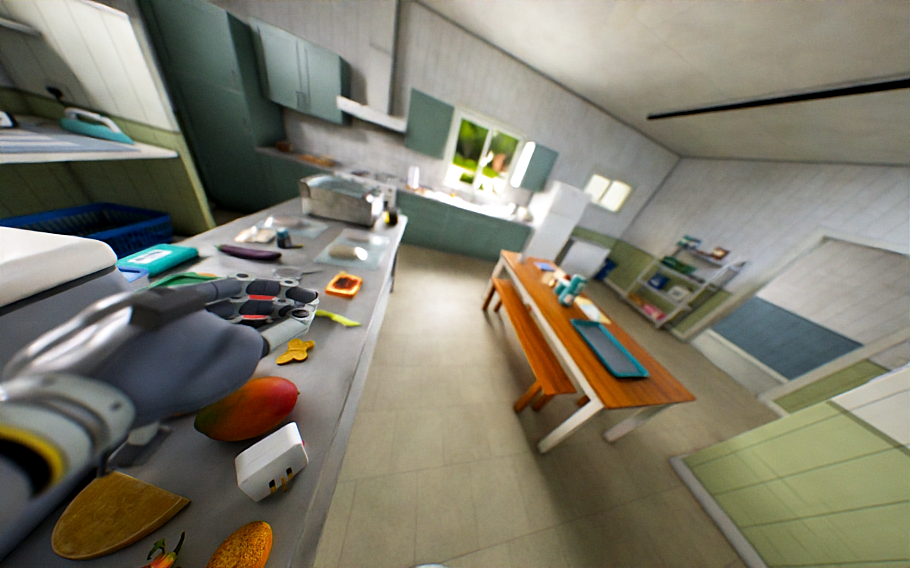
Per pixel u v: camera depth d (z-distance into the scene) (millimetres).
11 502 84
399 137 2839
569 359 1210
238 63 1862
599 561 975
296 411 451
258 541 294
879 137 1799
